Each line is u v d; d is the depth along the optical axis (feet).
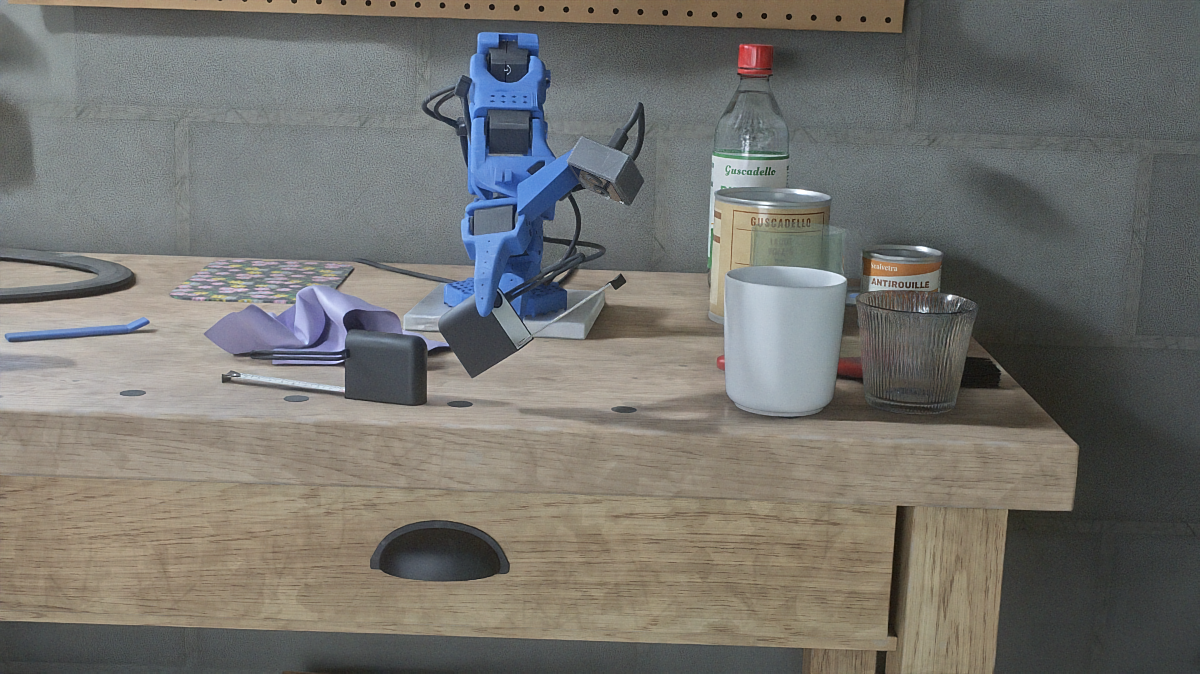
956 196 5.968
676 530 4.183
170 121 5.942
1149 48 5.855
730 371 4.134
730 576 4.207
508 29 5.864
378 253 6.032
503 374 4.433
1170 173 5.944
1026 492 3.963
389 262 6.039
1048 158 5.937
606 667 6.350
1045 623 6.296
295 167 5.972
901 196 5.970
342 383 4.283
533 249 4.048
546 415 4.042
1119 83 5.881
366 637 6.336
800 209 5.020
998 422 4.113
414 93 5.913
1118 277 6.022
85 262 5.659
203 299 5.247
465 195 5.986
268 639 6.341
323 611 4.237
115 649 6.356
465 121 4.417
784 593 4.215
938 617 4.185
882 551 4.189
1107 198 5.964
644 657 6.341
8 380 4.205
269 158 5.966
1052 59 5.866
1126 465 6.166
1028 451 3.942
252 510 4.184
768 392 4.066
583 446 3.951
